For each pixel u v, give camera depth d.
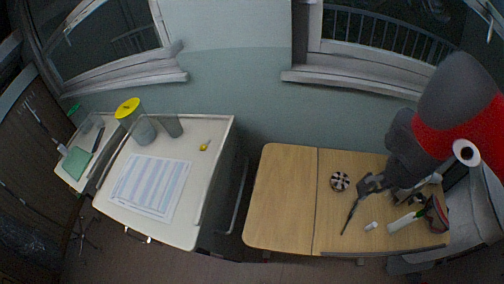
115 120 0.769
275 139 0.814
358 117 0.606
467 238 0.306
